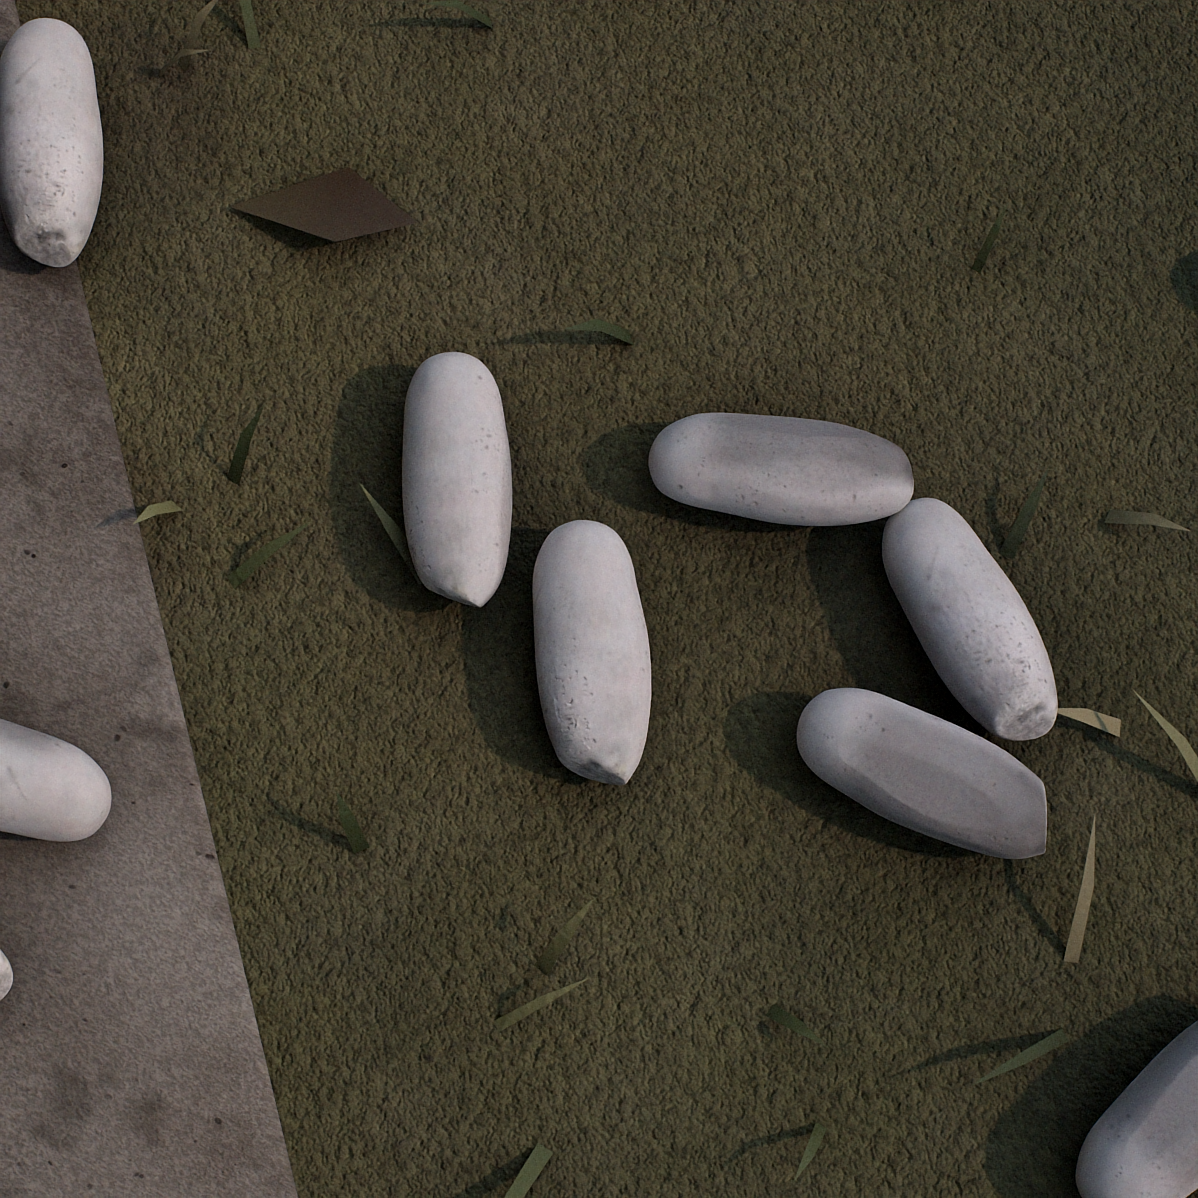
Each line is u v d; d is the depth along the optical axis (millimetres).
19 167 715
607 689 679
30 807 667
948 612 685
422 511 693
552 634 686
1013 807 670
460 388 701
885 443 699
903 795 675
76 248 725
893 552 698
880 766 675
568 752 683
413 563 702
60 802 667
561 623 685
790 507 696
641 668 686
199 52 741
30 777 666
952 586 686
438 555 690
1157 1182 644
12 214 717
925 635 693
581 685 679
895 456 696
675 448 702
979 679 681
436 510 691
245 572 713
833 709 681
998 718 682
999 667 679
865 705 680
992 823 670
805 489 693
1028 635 685
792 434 696
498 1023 682
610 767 680
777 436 696
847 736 676
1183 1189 648
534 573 699
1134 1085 661
